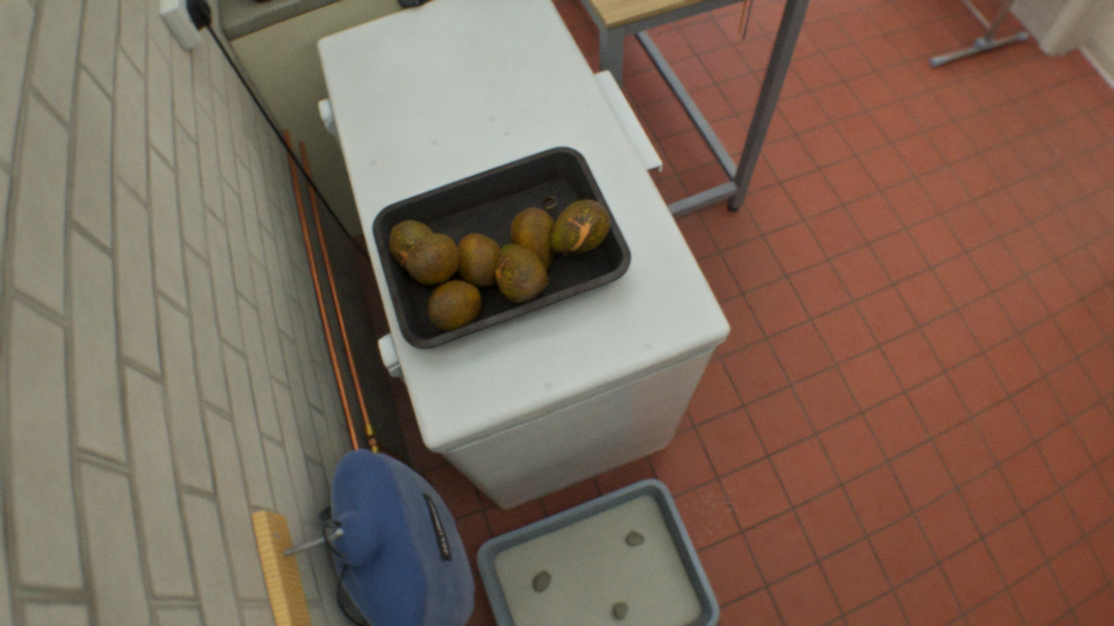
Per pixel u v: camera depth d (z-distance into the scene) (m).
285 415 0.948
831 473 1.694
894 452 1.705
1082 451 1.655
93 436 0.475
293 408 0.995
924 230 1.994
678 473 1.722
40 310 0.458
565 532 1.635
